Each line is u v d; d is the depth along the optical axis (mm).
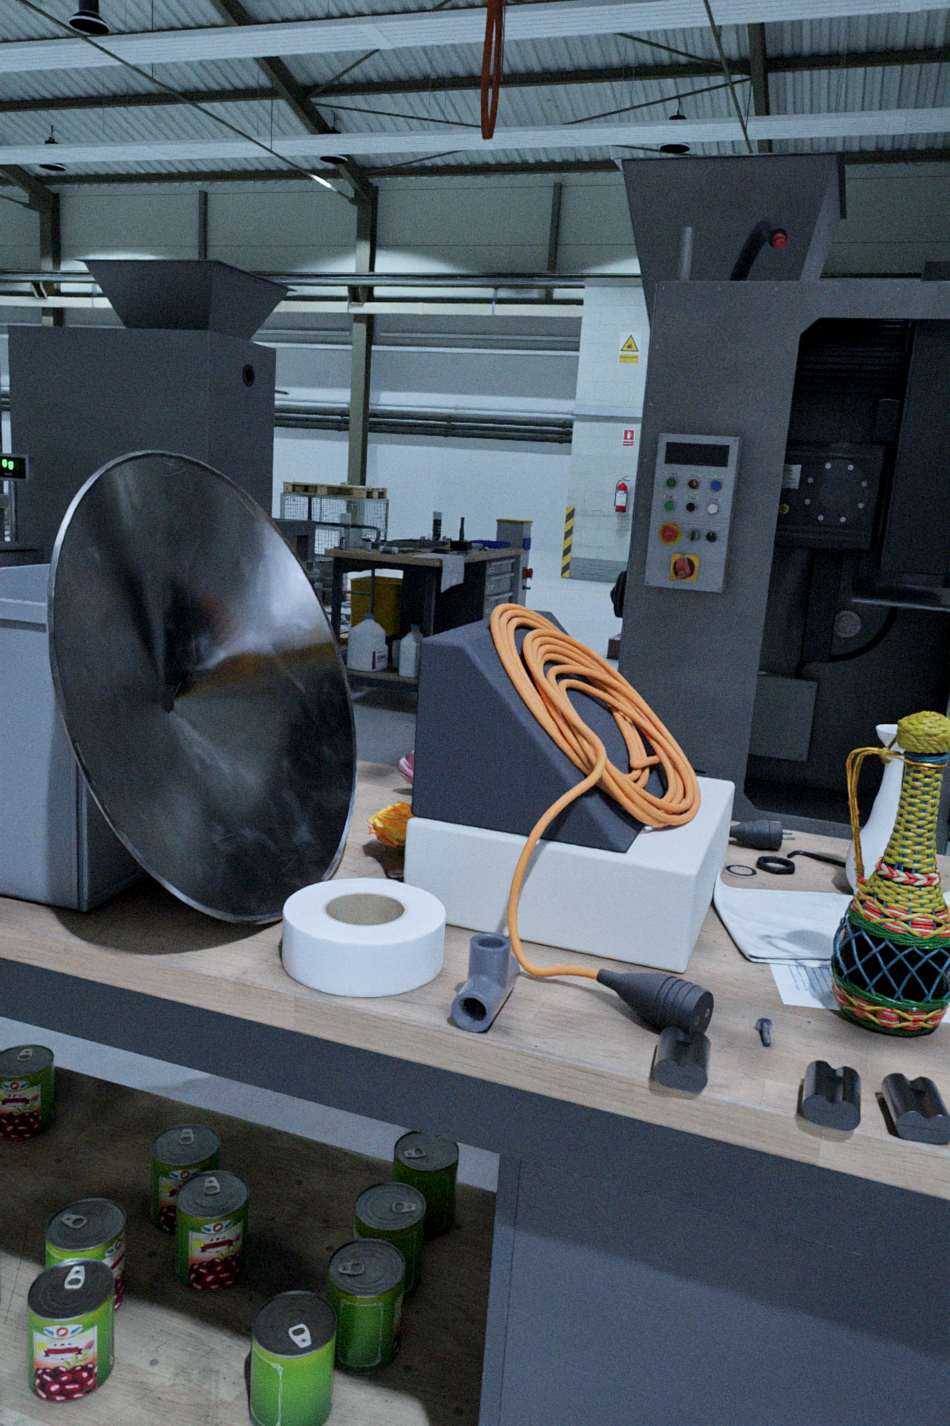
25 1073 1781
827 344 2757
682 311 2611
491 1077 914
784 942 1137
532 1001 980
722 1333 978
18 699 1072
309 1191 1711
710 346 2604
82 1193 1674
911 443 2628
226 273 4081
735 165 3033
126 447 3856
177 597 1162
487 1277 1554
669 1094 862
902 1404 932
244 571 1250
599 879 1063
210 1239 1476
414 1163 1616
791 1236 939
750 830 1433
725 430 2626
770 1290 955
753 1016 981
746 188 3055
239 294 4224
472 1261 1584
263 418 4068
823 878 1351
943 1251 859
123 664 1059
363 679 6075
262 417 4061
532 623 1265
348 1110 1028
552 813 1044
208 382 3702
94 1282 1347
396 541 6495
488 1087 972
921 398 2604
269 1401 1268
